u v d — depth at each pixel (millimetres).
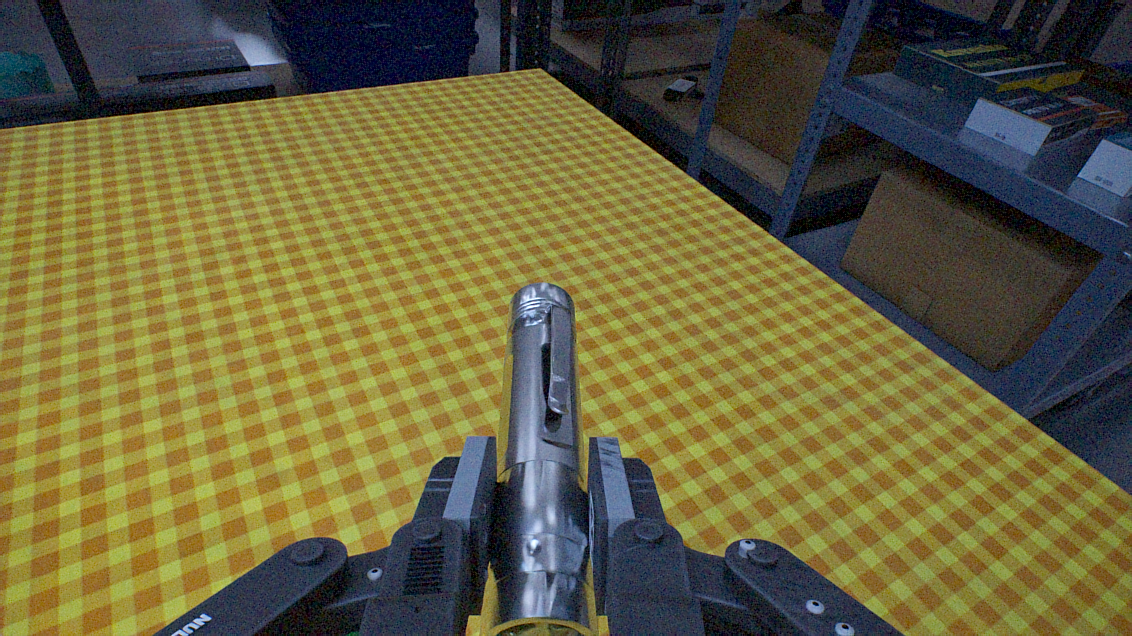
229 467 343
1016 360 1196
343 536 318
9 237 478
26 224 492
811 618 90
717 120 2043
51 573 292
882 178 1247
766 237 573
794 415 408
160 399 374
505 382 188
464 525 115
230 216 525
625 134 718
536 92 791
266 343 416
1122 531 361
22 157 568
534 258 517
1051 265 1030
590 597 130
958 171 1027
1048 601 324
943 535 349
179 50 1926
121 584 291
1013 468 390
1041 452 402
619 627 81
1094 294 900
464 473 130
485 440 144
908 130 1084
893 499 364
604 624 296
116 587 289
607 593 115
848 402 421
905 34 2013
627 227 566
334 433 366
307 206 547
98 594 286
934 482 376
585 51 2502
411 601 85
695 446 382
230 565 302
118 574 294
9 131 601
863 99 1144
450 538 107
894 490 369
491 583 131
